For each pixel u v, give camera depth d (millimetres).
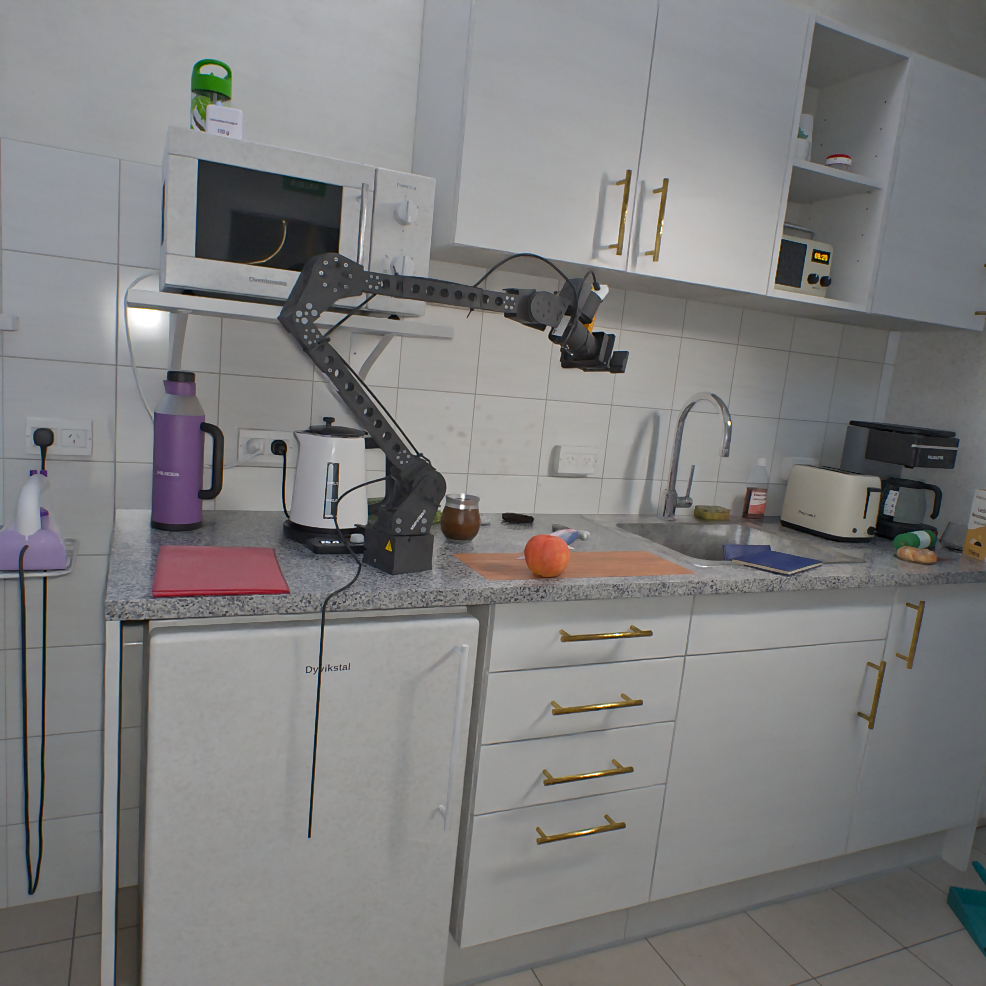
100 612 1668
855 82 2022
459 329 1874
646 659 1573
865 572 1750
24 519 1270
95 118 1491
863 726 1889
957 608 1949
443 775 1382
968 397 2276
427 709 1342
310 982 1354
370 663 1281
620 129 1604
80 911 1720
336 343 1761
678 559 1694
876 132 1961
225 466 1600
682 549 2128
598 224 1626
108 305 1561
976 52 2380
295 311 1201
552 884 1582
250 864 1264
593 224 1621
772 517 2378
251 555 1374
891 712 1923
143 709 1466
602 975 1687
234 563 1316
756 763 1760
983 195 2074
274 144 1628
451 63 1535
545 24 1496
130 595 1123
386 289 1287
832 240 2080
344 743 1290
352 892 1353
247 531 1561
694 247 1734
